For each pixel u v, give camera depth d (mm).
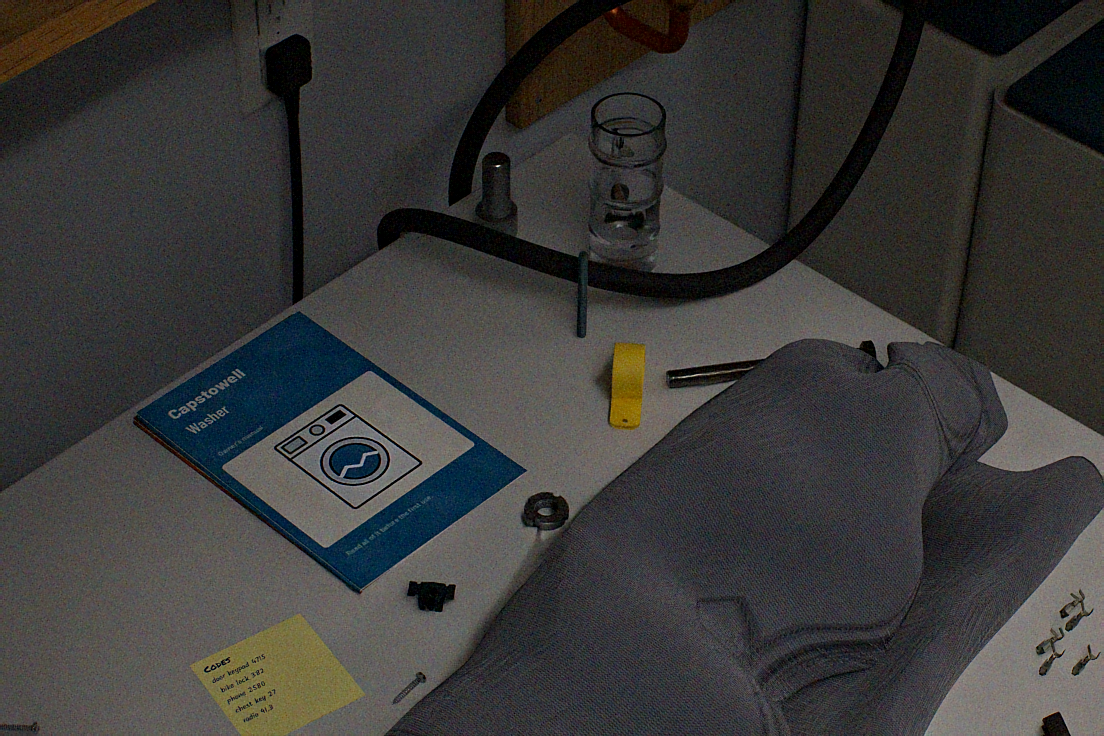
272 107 1628
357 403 1499
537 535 1430
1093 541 1449
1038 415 1536
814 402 1388
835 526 1358
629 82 1973
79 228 1528
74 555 1392
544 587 1289
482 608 1381
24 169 1461
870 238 2205
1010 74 2048
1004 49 1985
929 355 1464
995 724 1332
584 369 1548
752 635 1340
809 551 1356
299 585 1386
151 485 1442
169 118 1548
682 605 1316
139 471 1451
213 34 1544
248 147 1627
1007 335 2144
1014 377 2165
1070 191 2004
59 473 1445
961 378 1477
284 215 1695
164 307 1635
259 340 1540
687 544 1339
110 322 1596
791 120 2222
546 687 1253
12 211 1470
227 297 1686
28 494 1429
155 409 1484
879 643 1348
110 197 1538
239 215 1654
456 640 1361
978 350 2180
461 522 1434
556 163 1718
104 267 1565
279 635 1354
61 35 1068
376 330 1566
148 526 1415
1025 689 1354
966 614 1334
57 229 1511
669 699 1255
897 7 2050
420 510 1429
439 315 1581
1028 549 1372
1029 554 1372
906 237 2171
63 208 1507
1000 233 2086
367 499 1434
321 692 1323
